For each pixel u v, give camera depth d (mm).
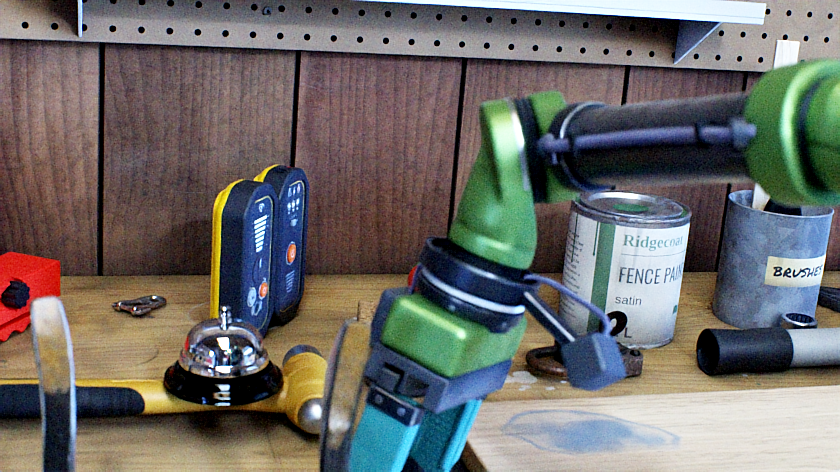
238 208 954
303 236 1074
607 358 622
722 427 867
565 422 855
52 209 1130
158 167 1145
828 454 835
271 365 853
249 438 842
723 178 529
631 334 1070
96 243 1150
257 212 973
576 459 799
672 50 1219
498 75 1207
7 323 987
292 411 842
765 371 1047
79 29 1052
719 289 1174
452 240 664
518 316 668
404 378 648
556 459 796
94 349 976
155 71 1119
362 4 1124
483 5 1056
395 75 1180
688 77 1262
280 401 850
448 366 637
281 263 1038
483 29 1161
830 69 485
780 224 1113
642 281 1056
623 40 1202
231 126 1152
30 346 971
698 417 882
